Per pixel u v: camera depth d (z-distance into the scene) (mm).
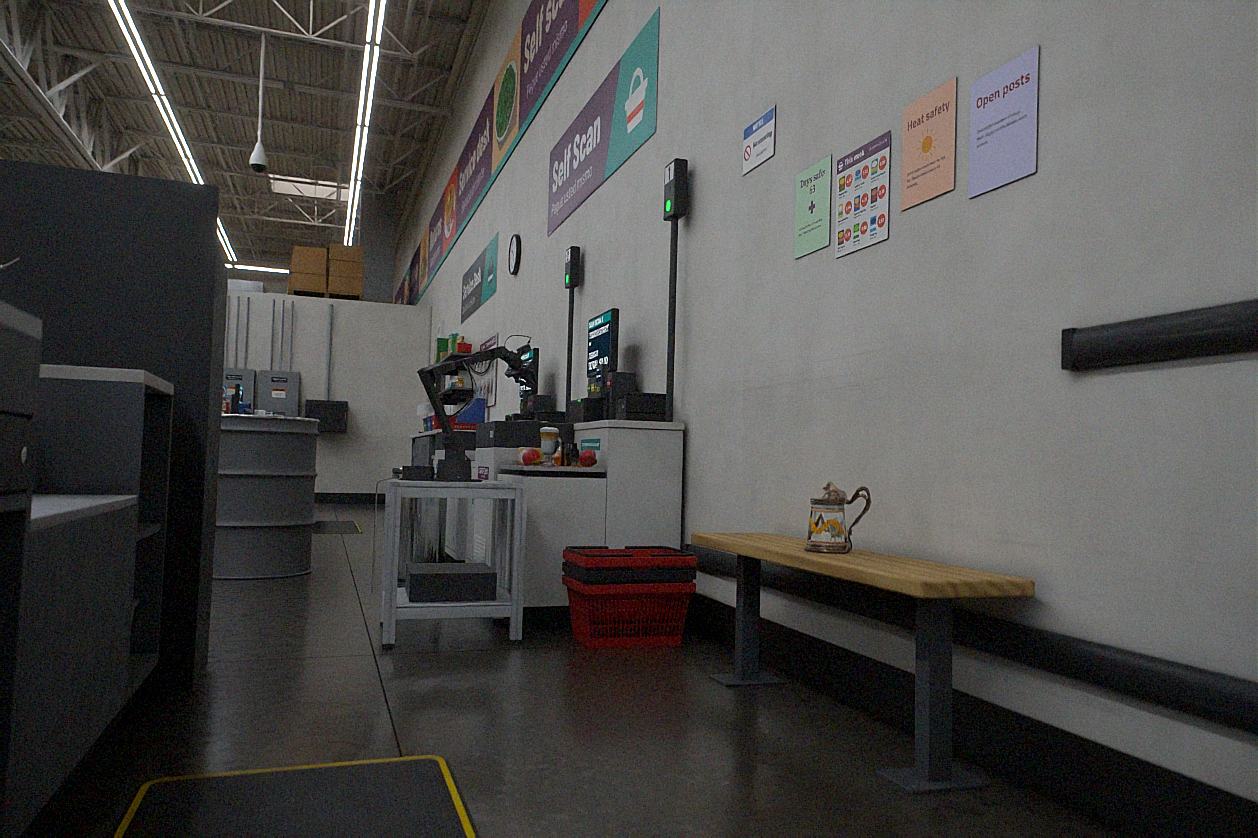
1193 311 1611
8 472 1171
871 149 2607
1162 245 1699
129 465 2048
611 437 3716
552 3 6549
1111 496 1779
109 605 1829
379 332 13113
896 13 2533
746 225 3376
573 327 5679
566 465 4071
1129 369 1753
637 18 4717
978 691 2106
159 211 2574
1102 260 1825
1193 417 1624
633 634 3526
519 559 3296
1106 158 1829
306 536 5101
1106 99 1837
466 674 2818
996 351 2095
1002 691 2035
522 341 7136
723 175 3595
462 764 1990
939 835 1685
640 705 2511
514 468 3762
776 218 3151
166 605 2546
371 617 3777
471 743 2137
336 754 2038
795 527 2934
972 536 2144
